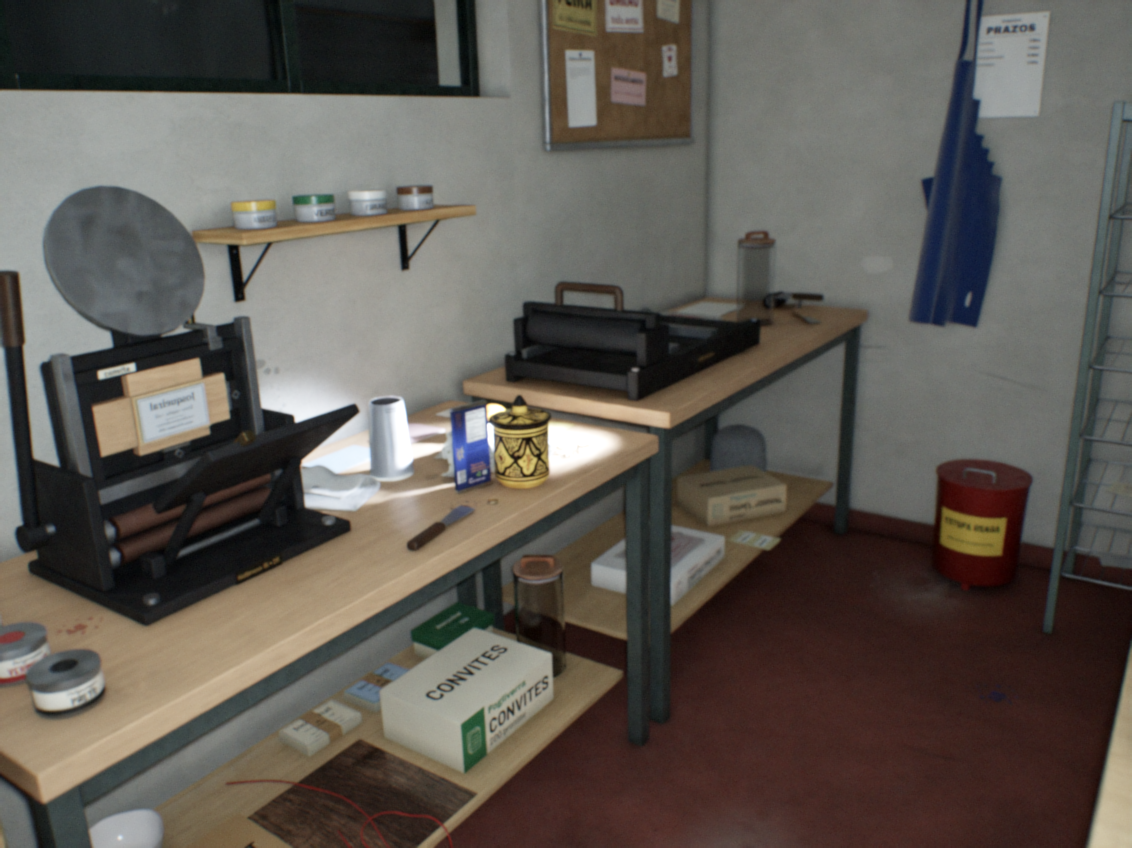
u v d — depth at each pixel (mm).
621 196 3050
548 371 2379
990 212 2996
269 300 1971
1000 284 3057
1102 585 3069
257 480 1630
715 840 2019
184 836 1787
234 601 1414
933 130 3050
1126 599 2975
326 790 1900
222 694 1224
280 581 1474
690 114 3326
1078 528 3024
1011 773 2196
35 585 1482
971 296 3116
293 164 1971
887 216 3203
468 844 2028
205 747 2000
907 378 3307
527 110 2587
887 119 3121
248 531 1611
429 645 2352
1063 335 2990
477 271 2512
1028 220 2961
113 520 1434
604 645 2803
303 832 1790
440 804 1856
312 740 2027
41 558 1492
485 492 1818
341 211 2096
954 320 3154
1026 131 2900
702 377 2453
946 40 2960
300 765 1985
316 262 2059
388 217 1999
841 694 2526
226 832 1681
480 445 1824
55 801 1073
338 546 1595
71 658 1170
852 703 2485
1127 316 2875
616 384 2272
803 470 3625
